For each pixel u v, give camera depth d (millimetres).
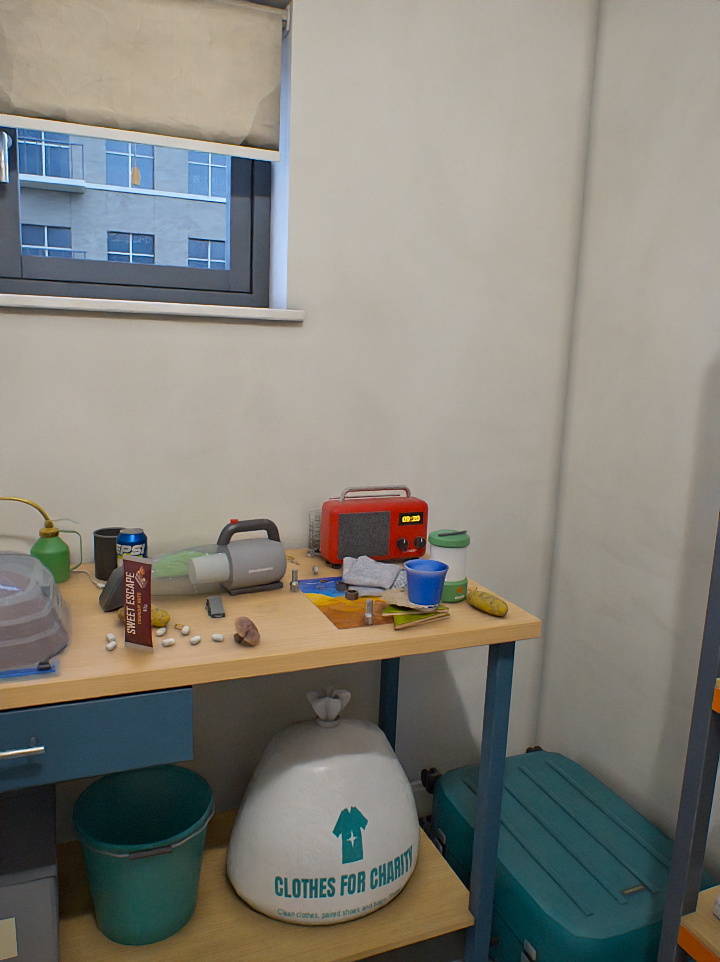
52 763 1114
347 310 1828
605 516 1990
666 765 1810
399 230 1841
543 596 2233
